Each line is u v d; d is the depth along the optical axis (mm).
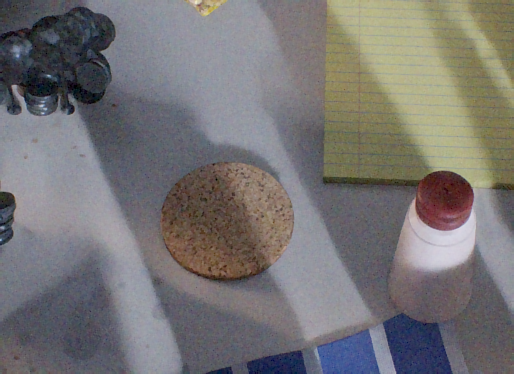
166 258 973
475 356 926
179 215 987
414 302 927
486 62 1068
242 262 964
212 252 969
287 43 1091
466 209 865
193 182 1004
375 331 936
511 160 1012
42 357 927
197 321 943
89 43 983
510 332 936
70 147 1031
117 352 929
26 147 1031
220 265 962
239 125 1043
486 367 921
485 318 943
